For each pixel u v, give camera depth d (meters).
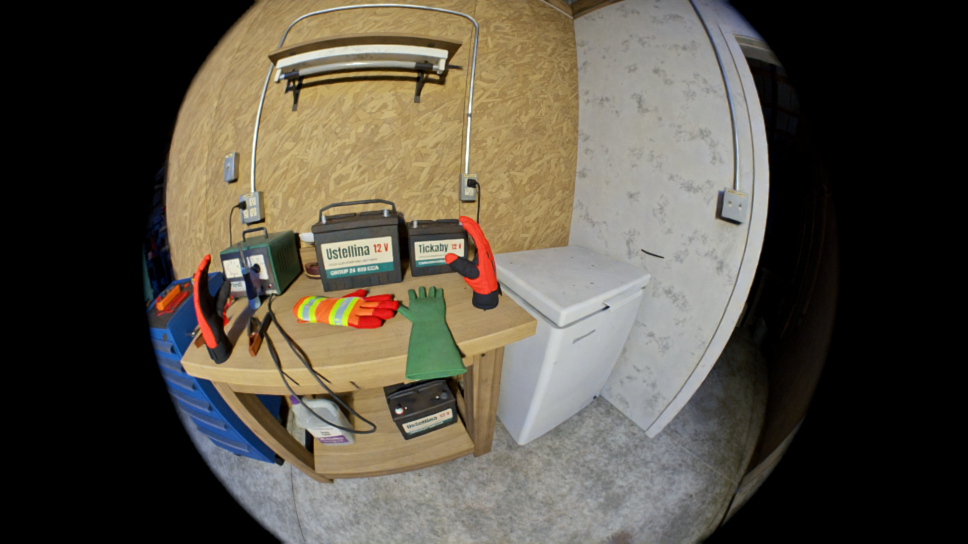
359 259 0.536
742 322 1.474
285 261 0.479
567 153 1.060
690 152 0.544
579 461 0.684
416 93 0.633
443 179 0.813
